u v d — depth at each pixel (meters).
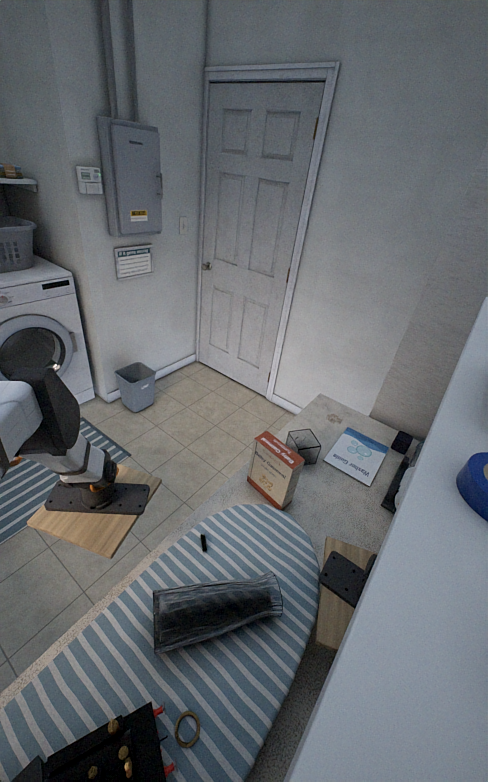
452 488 0.252
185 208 2.302
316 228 1.948
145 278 2.283
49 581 1.450
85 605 1.390
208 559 0.623
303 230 1.985
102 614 0.532
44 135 1.665
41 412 0.331
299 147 1.830
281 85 1.763
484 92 1.320
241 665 0.497
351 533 0.824
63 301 1.992
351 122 1.635
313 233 1.971
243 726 0.444
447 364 1.025
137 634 0.515
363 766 0.128
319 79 1.646
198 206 2.388
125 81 1.669
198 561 0.617
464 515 0.232
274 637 0.531
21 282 1.765
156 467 2.036
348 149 1.688
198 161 2.224
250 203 2.150
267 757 0.497
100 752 0.366
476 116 1.360
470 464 0.249
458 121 1.398
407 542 0.210
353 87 1.575
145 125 1.759
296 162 1.871
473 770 0.130
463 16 1.275
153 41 1.694
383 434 1.158
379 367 2.046
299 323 2.278
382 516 0.875
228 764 0.415
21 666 1.209
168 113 1.918
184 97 1.954
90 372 2.470
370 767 0.128
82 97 1.553
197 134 2.130
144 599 0.556
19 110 1.713
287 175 1.931
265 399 2.752
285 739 0.514
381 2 1.401
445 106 1.405
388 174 1.625
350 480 0.967
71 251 1.949
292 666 0.503
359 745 0.133
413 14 1.356
